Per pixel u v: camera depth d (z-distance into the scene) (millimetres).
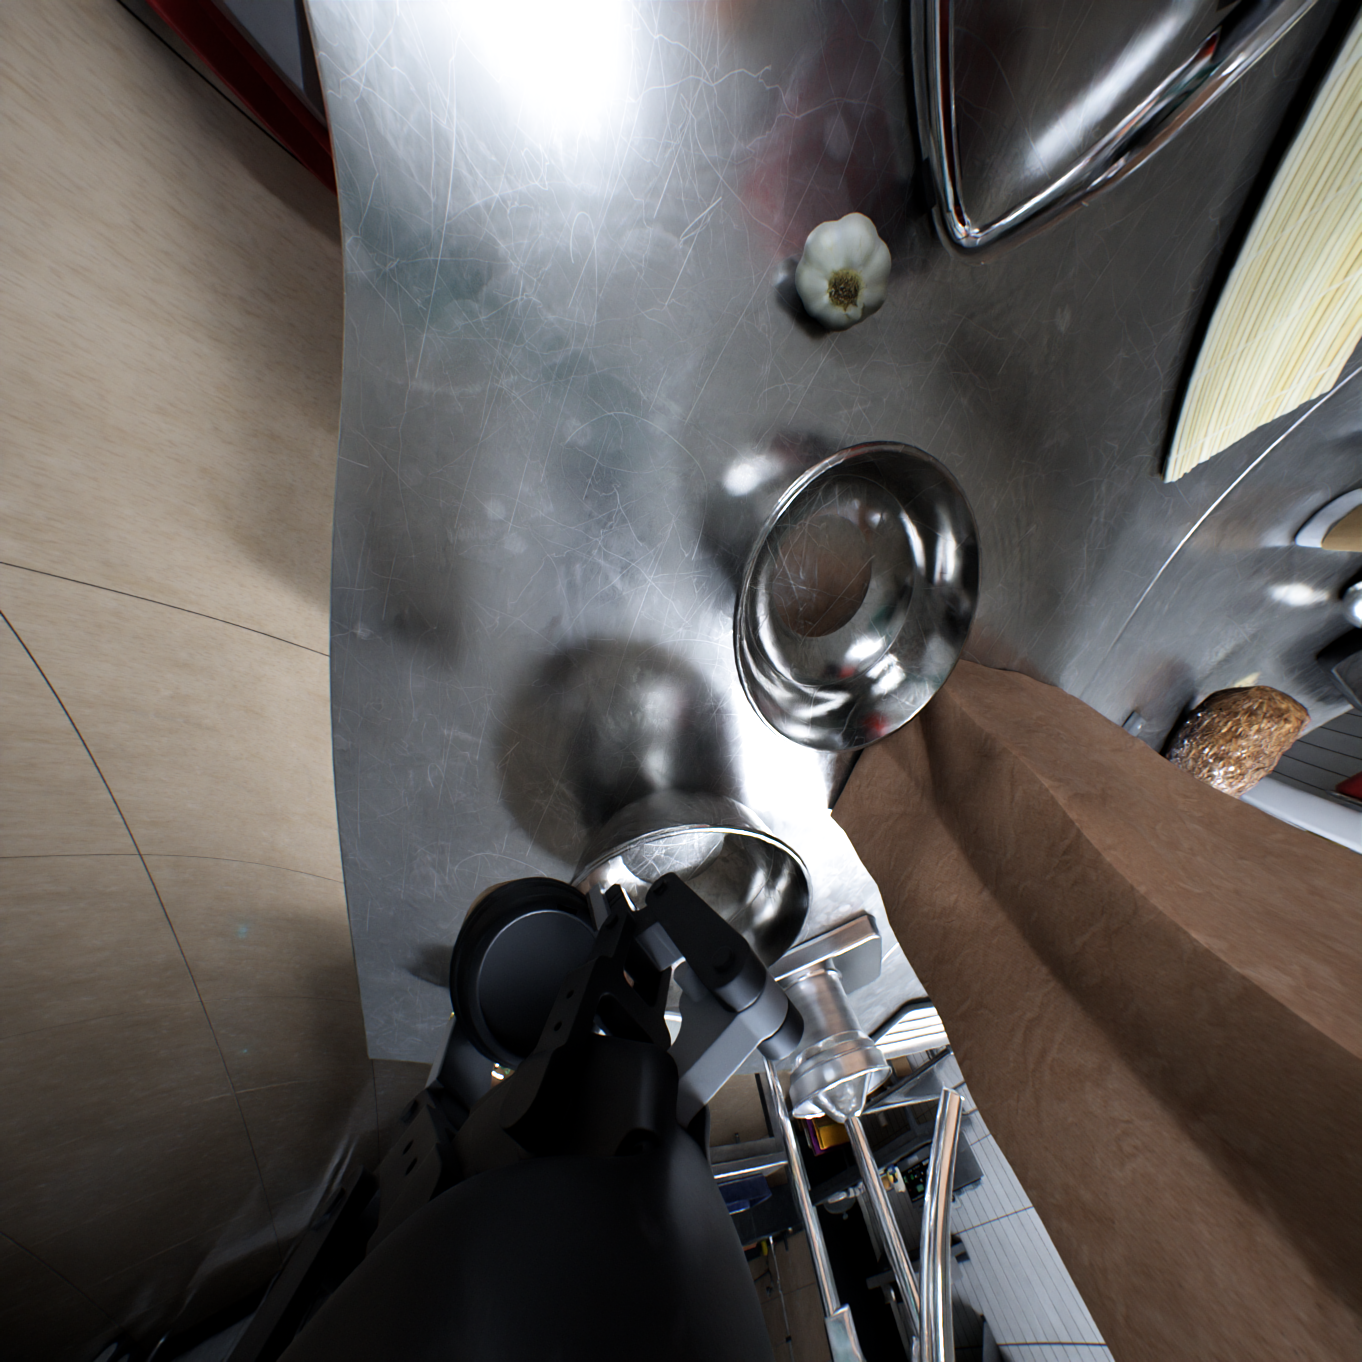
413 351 178
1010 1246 2189
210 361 697
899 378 233
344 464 192
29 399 699
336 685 244
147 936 1292
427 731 275
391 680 253
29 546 782
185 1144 1970
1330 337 267
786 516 248
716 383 219
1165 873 156
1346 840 498
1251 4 115
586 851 286
